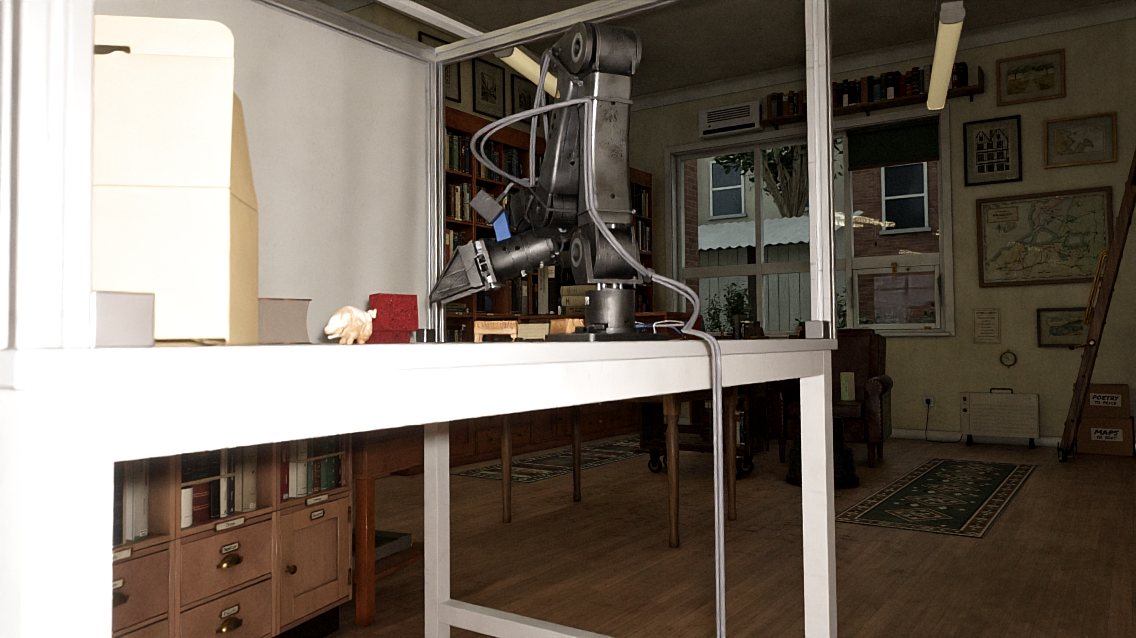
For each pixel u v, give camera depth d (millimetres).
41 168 482
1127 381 6592
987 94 7205
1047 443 6874
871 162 7825
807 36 1674
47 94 486
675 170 8972
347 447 2683
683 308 8933
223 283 753
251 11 1870
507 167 6659
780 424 6071
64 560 495
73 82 497
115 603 1845
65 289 491
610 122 1073
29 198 476
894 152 7711
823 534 1613
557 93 1162
